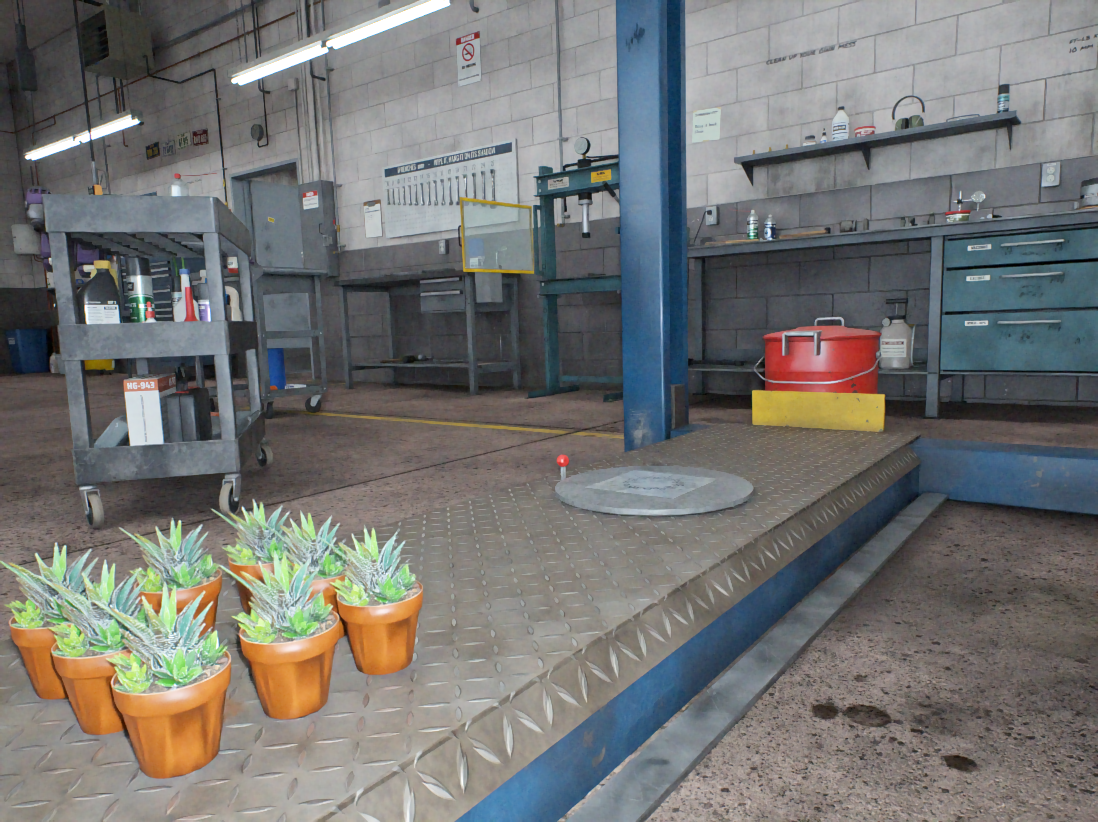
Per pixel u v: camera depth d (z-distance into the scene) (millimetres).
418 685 772
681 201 2506
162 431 2192
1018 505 1936
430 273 5665
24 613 761
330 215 7128
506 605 980
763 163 4664
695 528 1302
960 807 825
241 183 8197
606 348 5553
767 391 2447
